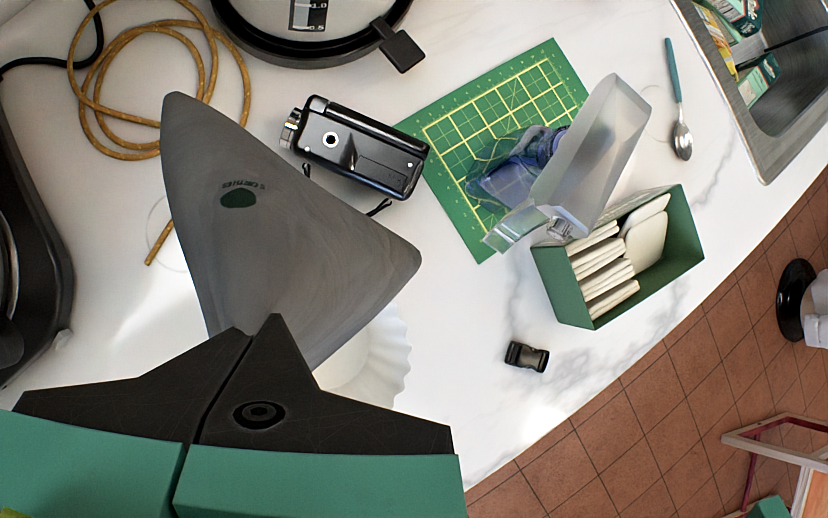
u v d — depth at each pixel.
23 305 0.317
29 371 0.346
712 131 0.513
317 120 0.349
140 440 0.064
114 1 0.363
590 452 1.480
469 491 1.385
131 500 0.055
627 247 0.445
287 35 0.369
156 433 0.069
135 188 0.377
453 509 0.060
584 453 1.474
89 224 0.366
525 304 0.452
